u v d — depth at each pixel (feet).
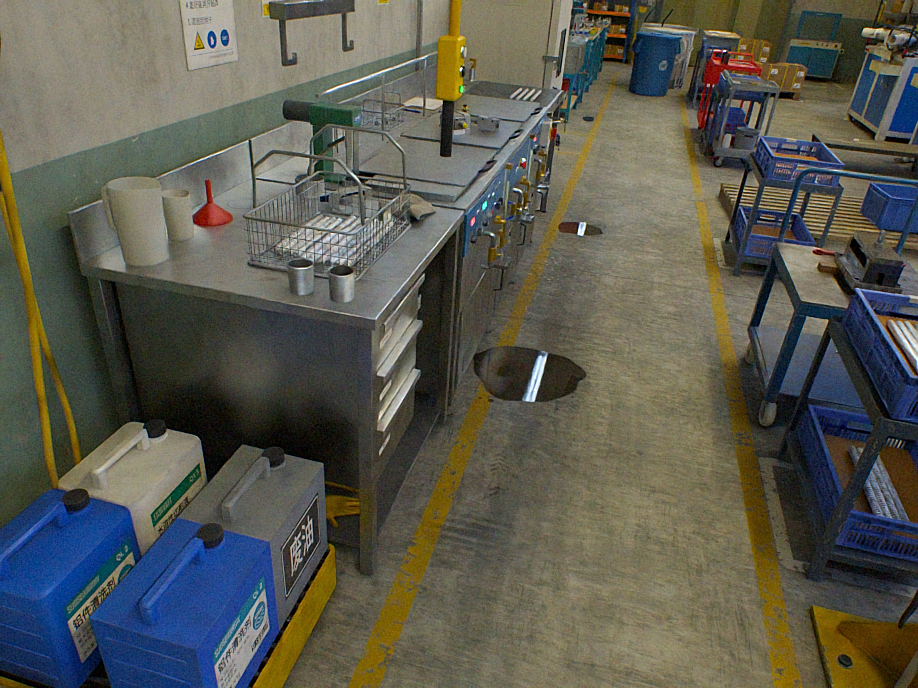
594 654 6.107
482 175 8.896
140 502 5.325
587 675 5.921
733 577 7.002
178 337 6.038
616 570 6.979
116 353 6.161
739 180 20.868
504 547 7.152
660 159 22.552
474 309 9.307
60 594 4.615
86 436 6.537
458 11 5.013
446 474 8.100
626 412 9.490
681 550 7.282
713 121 22.847
